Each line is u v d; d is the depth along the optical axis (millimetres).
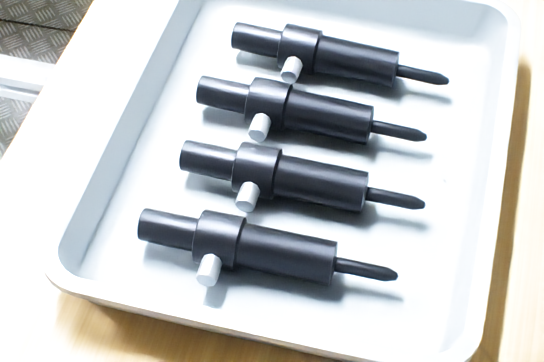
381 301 464
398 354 413
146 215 470
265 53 559
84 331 455
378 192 487
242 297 466
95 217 484
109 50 582
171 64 561
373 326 455
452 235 488
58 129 540
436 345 446
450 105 549
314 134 534
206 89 529
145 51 537
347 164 520
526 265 479
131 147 518
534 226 495
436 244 485
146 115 533
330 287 469
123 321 459
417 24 583
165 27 550
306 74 565
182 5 570
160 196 506
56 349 449
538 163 523
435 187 509
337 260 460
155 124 537
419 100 551
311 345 416
